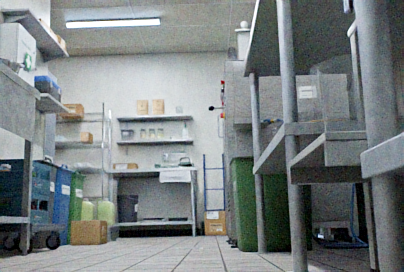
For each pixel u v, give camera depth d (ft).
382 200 1.905
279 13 4.398
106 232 13.546
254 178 7.488
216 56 23.165
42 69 15.201
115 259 6.470
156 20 19.424
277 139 4.574
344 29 5.895
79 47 22.375
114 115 22.750
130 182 22.137
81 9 18.543
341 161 2.462
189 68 23.088
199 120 22.598
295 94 4.242
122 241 15.276
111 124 22.672
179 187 22.035
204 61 23.134
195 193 21.762
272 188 7.468
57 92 14.335
